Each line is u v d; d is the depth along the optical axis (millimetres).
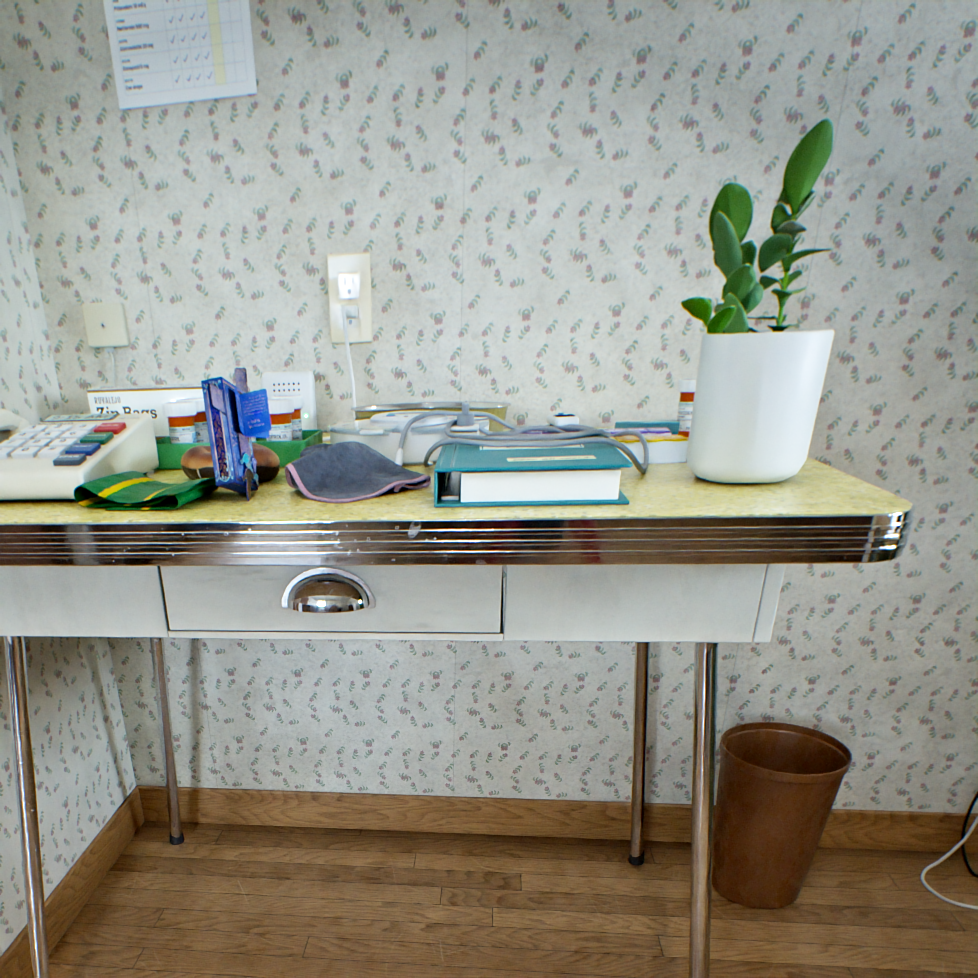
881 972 1334
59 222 1304
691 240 1213
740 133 1149
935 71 1094
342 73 1172
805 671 1495
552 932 1450
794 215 753
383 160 1214
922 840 1613
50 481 861
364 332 1319
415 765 1688
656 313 1262
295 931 1476
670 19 1102
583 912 1496
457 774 1685
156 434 1321
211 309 1336
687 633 846
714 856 1521
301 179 1237
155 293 1335
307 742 1694
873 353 1252
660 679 1536
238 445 835
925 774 1559
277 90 1190
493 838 1722
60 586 908
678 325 1266
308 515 772
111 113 1228
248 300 1323
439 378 1342
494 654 1553
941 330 1227
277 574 866
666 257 1227
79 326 1373
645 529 722
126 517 794
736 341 766
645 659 1373
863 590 1416
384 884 1592
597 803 1665
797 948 1392
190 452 934
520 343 1304
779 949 1391
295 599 857
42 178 1279
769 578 810
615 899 1527
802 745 1487
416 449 1012
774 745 1512
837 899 1504
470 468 762
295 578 864
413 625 874
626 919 1475
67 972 1399
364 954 1415
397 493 857
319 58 1167
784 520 706
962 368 1247
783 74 1114
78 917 1532
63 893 1480
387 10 1134
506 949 1415
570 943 1423
